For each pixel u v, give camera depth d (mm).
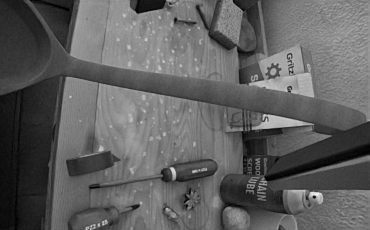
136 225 300
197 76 415
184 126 378
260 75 443
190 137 381
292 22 555
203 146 393
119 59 333
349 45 431
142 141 330
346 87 426
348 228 389
